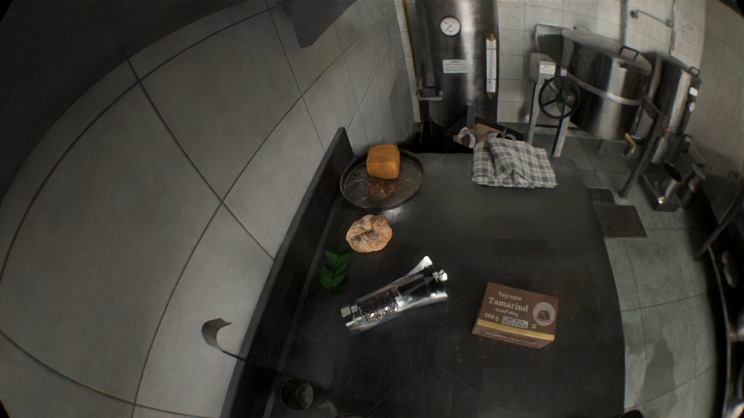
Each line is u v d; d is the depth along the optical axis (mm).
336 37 633
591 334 303
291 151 485
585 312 331
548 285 386
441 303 421
